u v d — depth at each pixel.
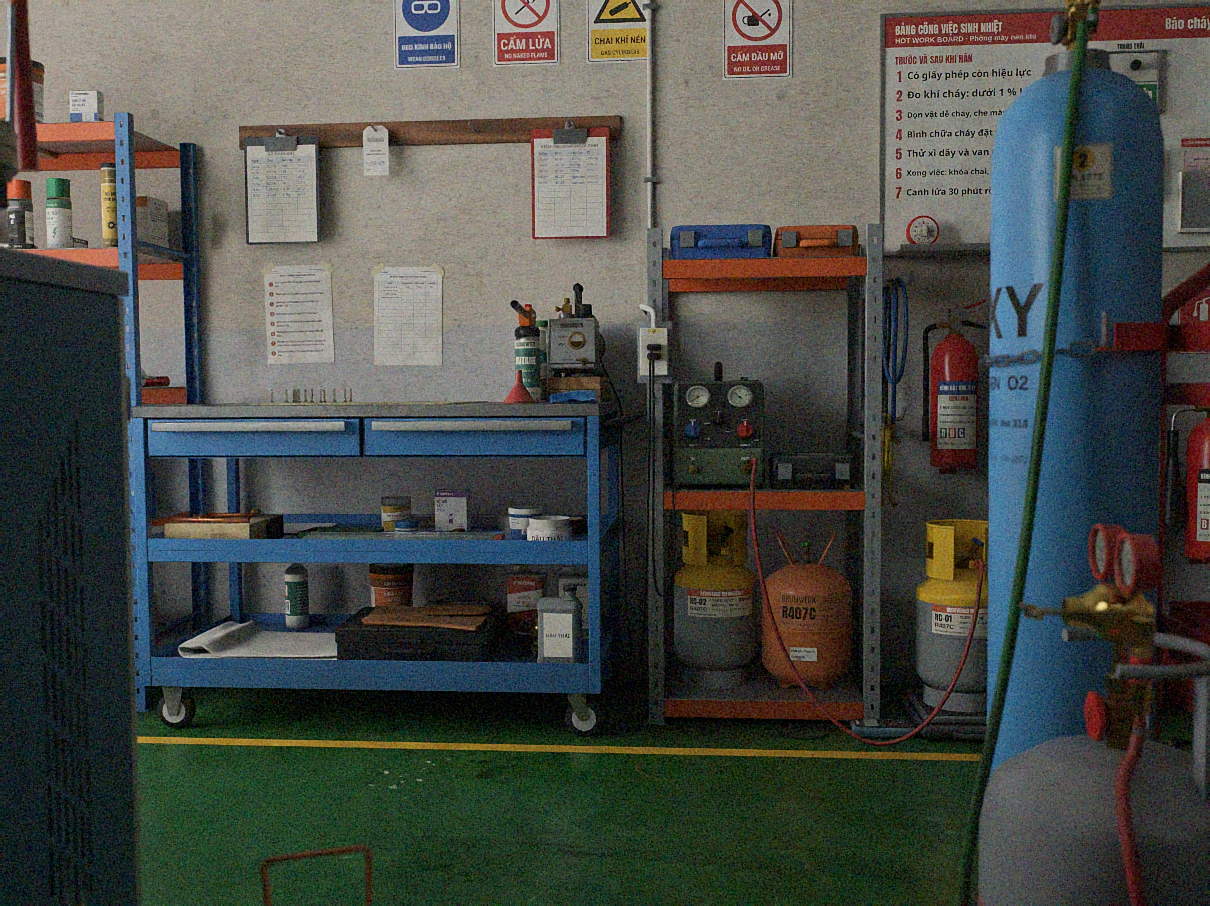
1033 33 3.305
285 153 3.480
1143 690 1.252
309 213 3.483
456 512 3.346
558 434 2.885
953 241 3.357
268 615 3.595
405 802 2.507
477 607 3.241
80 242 3.461
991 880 1.307
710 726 3.054
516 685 2.928
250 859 2.208
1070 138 1.476
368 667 2.960
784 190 3.410
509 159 3.477
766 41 3.387
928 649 2.989
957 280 3.380
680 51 3.414
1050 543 1.530
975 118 3.332
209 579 3.636
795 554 3.468
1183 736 2.939
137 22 3.555
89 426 1.256
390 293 3.530
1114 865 1.189
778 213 3.415
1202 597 3.369
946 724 2.926
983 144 3.334
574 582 3.328
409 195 3.510
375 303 3.536
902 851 2.224
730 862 2.178
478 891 2.060
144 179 3.581
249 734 3.011
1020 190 1.538
